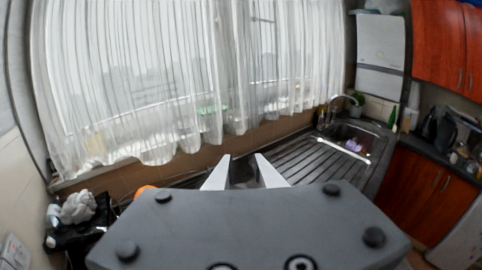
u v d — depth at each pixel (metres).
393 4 0.545
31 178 0.226
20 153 0.190
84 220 0.310
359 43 0.973
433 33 0.382
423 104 0.799
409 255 0.617
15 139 0.171
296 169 0.679
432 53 0.463
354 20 1.045
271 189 0.054
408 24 0.647
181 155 0.618
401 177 0.792
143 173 0.549
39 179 0.270
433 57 0.468
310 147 0.821
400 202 0.803
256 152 0.818
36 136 0.291
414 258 0.559
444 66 0.406
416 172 0.673
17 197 0.131
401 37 0.636
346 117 1.163
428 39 0.445
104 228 0.304
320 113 1.013
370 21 0.795
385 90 0.929
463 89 0.301
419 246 0.596
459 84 0.318
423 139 0.688
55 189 0.321
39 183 0.264
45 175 0.307
